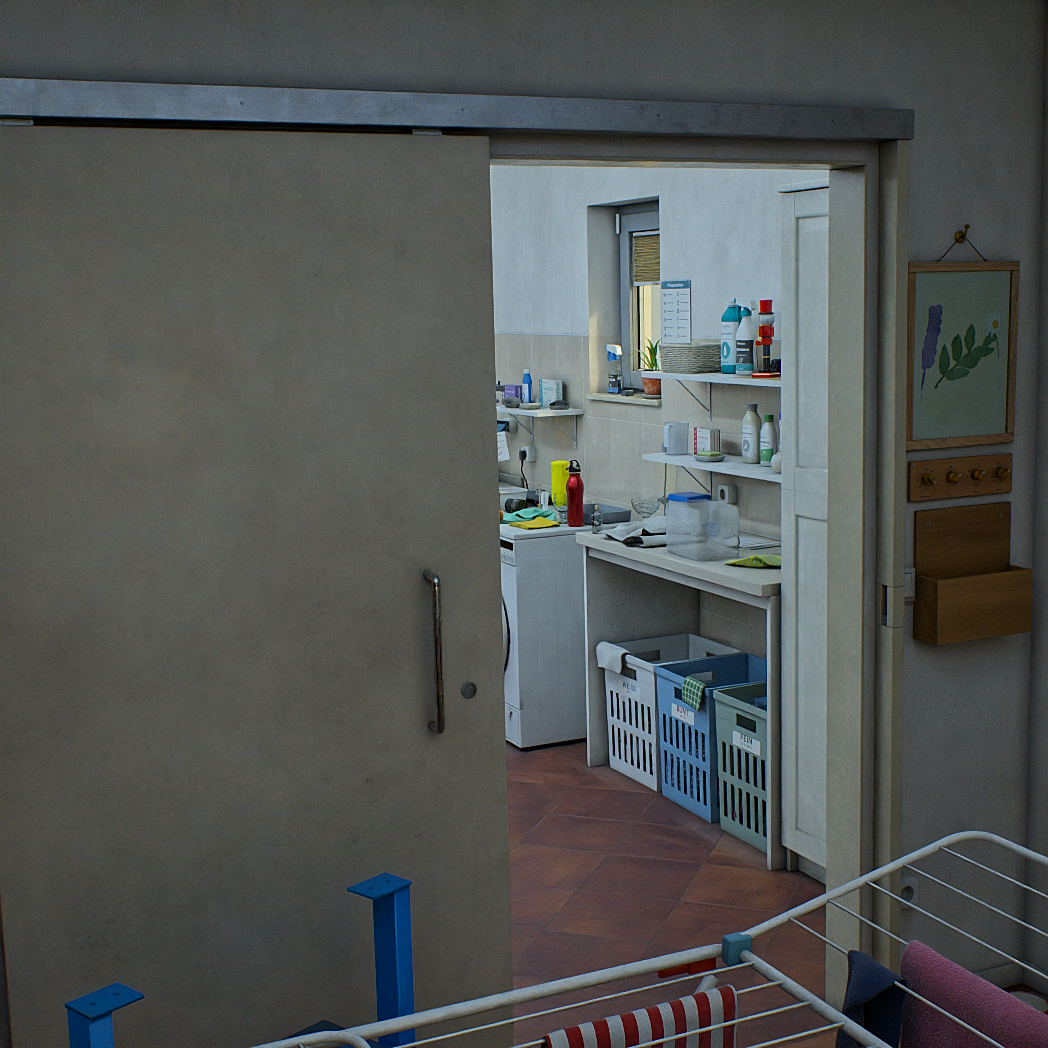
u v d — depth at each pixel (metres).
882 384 3.392
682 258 5.679
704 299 5.564
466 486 2.962
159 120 2.627
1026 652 3.696
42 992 2.733
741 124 3.105
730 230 5.371
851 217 3.378
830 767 3.626
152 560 2.722
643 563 5.178
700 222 5.545
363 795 2.950
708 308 5.545
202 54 2.702
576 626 5.893
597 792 5.367
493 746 3.056
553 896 4.443
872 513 3.449
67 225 2.592
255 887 2.879
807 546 4.334
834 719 3.595
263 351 2.761
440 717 2.940
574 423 6.592
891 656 3.444
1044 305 3.564
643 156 3.095
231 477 2.764
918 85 3.360
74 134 2.579
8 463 2.598
